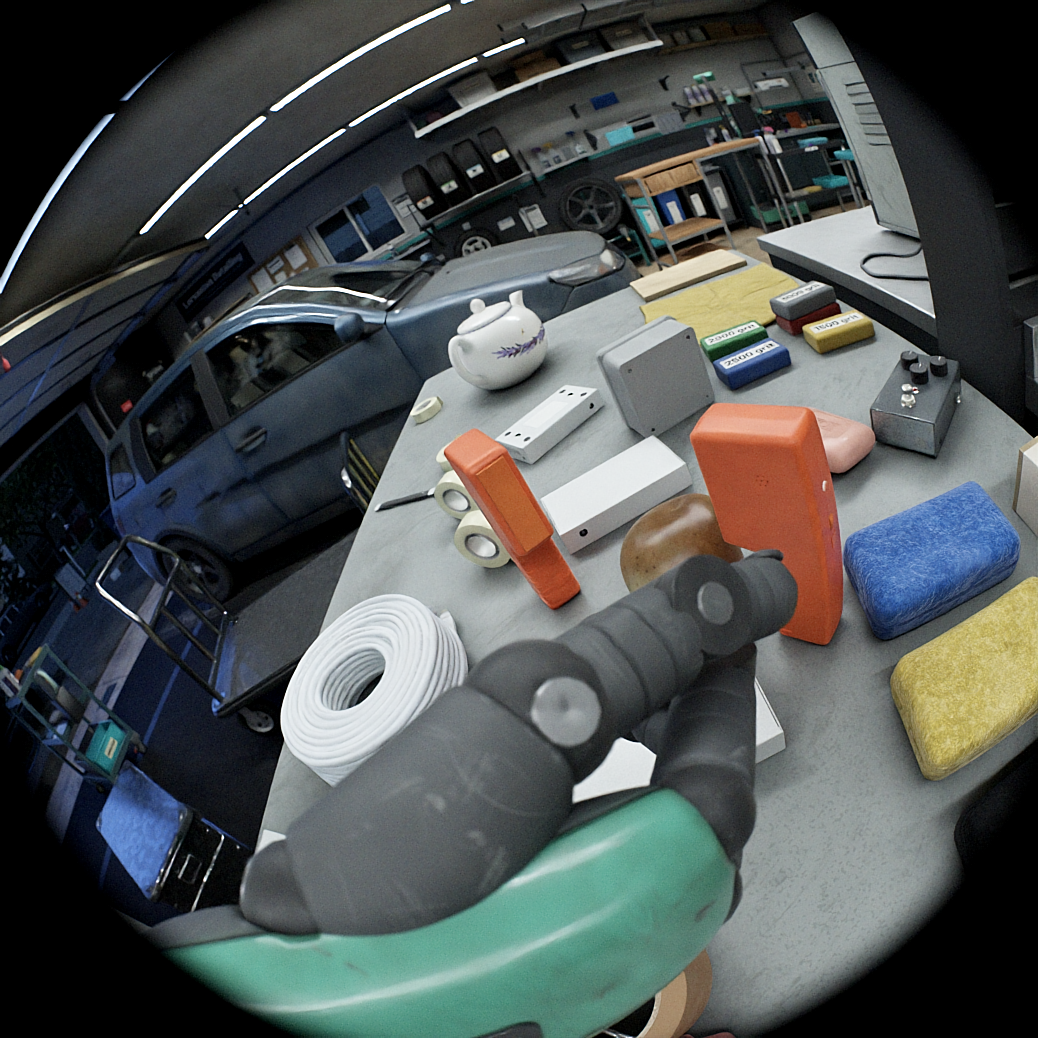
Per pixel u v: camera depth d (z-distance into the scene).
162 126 1.388
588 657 0.094
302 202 4.619
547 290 2.088
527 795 0.072
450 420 0.885
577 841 0.071
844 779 0.212
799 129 3.606
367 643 0.419
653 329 0.525
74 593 6.786
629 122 4.024
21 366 1.910
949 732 0.166
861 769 0.210
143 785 1.358
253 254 4.915
